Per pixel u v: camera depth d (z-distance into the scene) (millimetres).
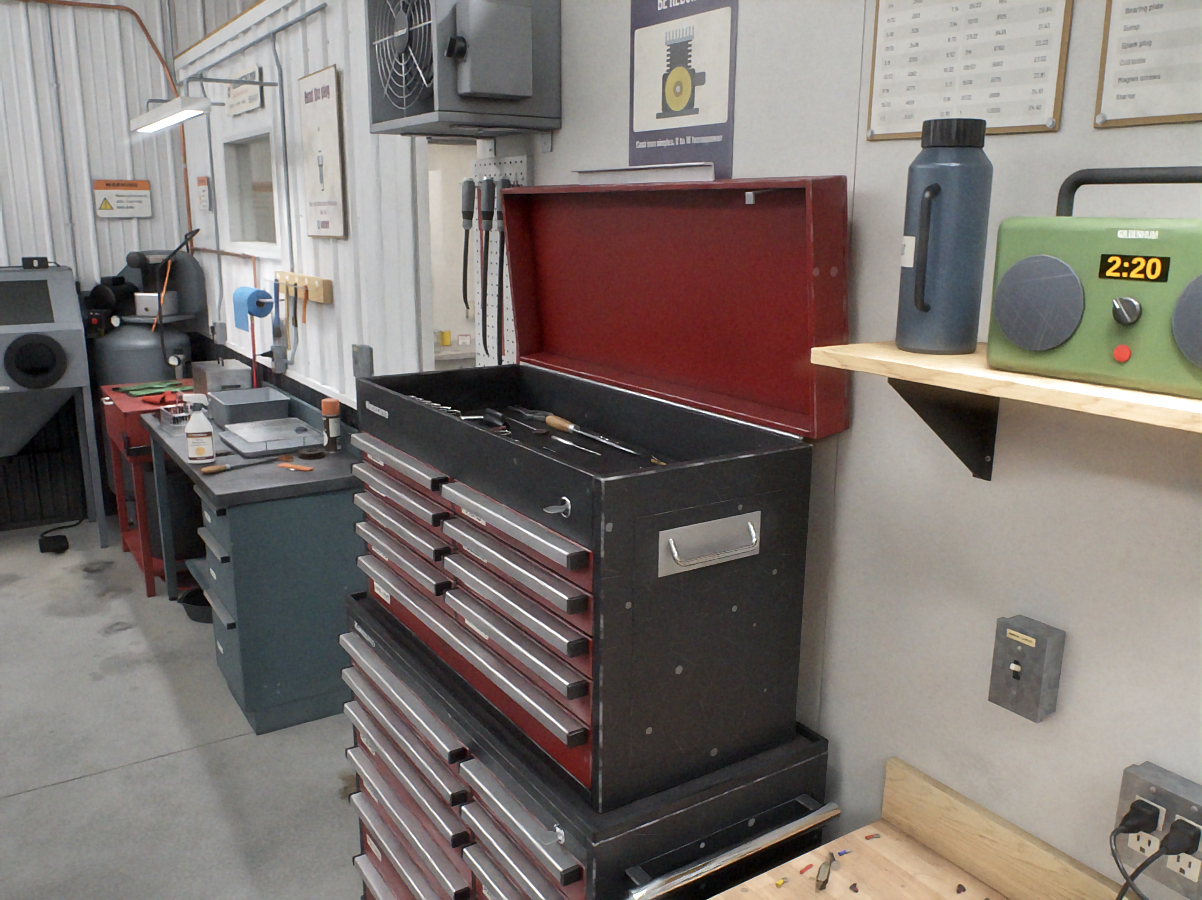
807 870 1384
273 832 2920
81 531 5639
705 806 1412
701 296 1682
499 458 1479
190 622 4407
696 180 1590
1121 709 1176
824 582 1576
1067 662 1229
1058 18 1128
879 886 1351
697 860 1366
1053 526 1223
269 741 3424
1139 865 1042
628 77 1844
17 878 2697
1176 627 1108
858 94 1394
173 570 4619
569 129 2036
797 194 1440
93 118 5476
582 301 2010
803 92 1481
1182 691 1110
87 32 5371
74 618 4437
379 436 1904
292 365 4373
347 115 3390
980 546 1318
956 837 1387
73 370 5096
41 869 2737
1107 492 1158
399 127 2075
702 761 1447
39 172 5381
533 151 2169
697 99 1684
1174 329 881
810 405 1431
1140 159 1076
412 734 1843
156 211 5751
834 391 1438
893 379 1163
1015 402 1246
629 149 1866
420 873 1919
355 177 3440
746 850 1395
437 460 1679
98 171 5544
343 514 3463
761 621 1452
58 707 3639
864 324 1439
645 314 1833
